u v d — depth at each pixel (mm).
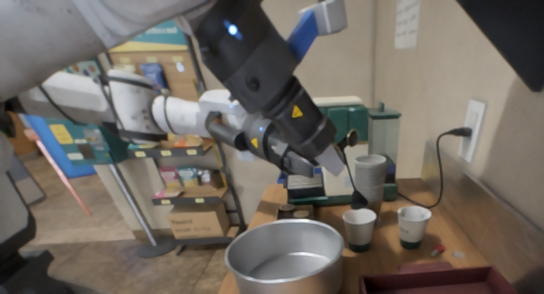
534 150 452
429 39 876
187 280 2098
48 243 2587
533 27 380
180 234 2269
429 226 717
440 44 795
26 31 225
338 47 1825
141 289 2027
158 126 642
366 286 506
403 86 1209
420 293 508
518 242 484
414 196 871
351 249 634
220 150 2118
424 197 863
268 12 1699
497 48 395
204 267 2225
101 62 1797
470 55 634
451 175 741
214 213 2190
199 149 1861
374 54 1859
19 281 522
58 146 2705
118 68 1733
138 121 609
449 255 611
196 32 288
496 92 544
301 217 706
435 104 859
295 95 333
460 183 692
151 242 2407
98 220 2944
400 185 948
